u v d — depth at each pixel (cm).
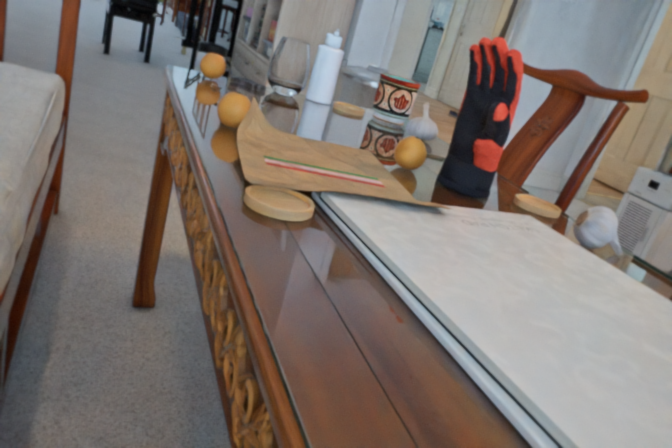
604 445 31.1
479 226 63.8
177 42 612.2
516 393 34.5
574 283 54.5
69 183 189.5
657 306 54.7
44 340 114.2
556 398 34.3
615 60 376.1
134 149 240.5
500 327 41.3
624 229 270.3
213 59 112.8
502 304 45.2
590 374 38.3
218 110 81.0
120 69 391.8
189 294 145.2
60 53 149.0
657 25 361.8
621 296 54.6
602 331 45.6
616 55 375.8
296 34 311.0
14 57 339.0
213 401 111.1
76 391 103.7
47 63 348.0
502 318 42.8
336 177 72.7
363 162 84.3
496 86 78.7
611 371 39.5
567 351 40.6
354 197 61.3
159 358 118.7
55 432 94.0
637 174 267.5
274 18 339.8
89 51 423.3
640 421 34.4
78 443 93.2
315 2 307.4
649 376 40.4
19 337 104.3
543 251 61.5
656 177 258.3
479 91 80.9
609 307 51.0
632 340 45.5
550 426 32.1
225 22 482.7
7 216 71.5
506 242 60.9
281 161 72.8
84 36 481.7
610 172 489.9
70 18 146.5
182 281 150.3
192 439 100.6
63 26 146.7
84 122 256.8
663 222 253.0
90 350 115.2
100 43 470.4
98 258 149.6
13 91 117.1
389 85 124.1
